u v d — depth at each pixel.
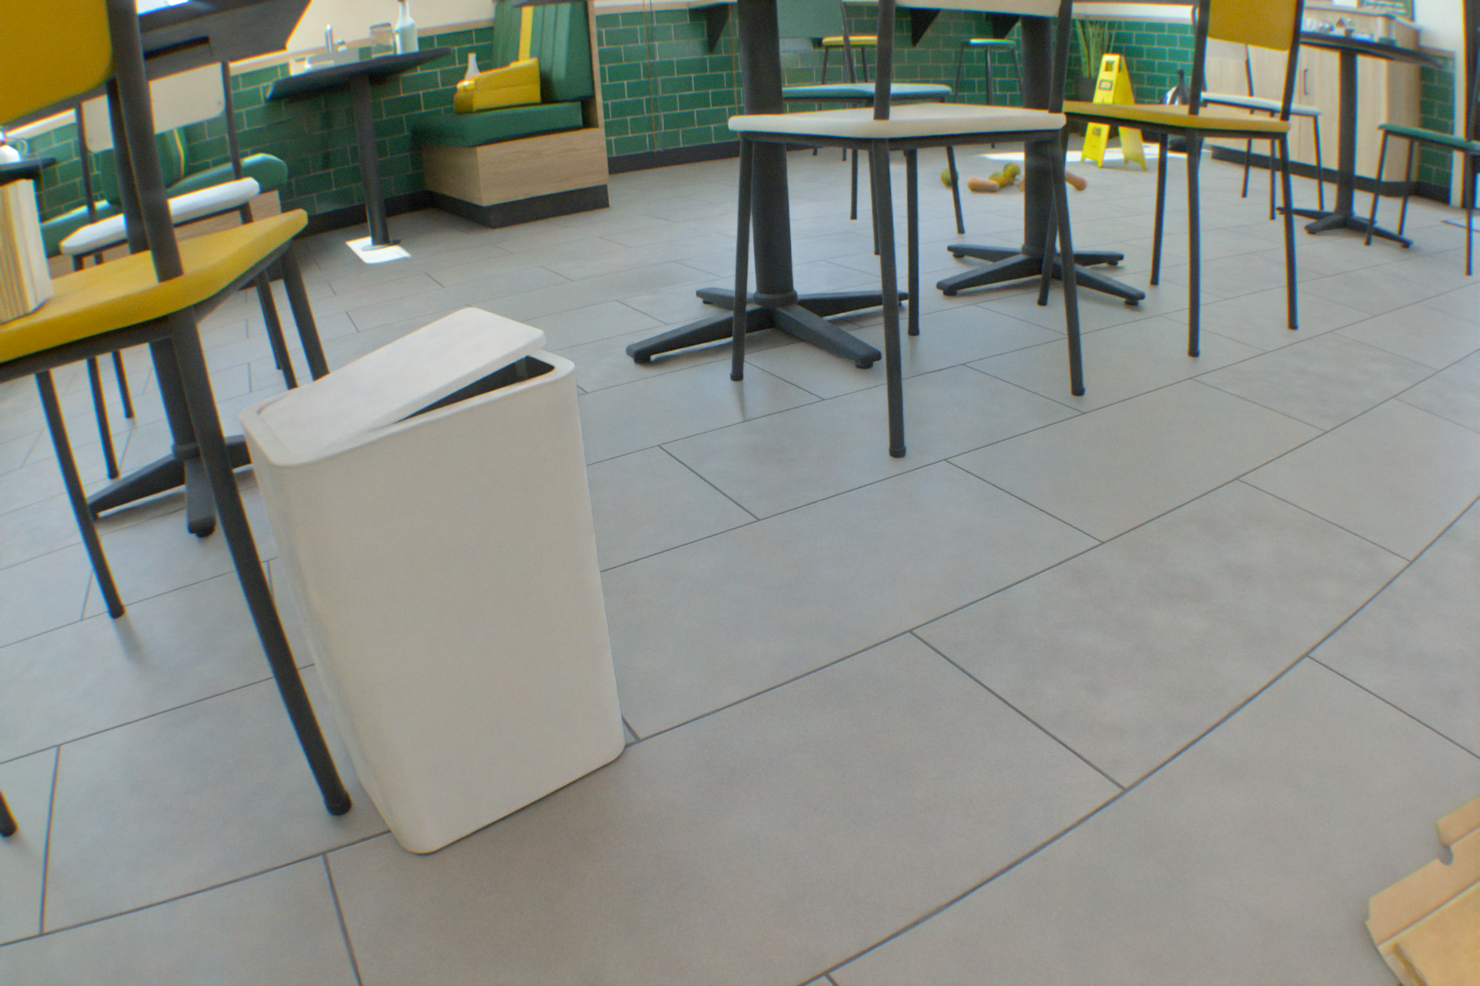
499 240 3.249
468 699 0.677
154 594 1.105
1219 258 2.472
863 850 0.694
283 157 3.934
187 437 1.374
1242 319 1.904
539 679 0.716
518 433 0.631
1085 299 2.061
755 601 1.024
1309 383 1.533
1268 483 1.188
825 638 0.954
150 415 1.833
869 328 1.909
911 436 1.398
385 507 0.583
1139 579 1.003
